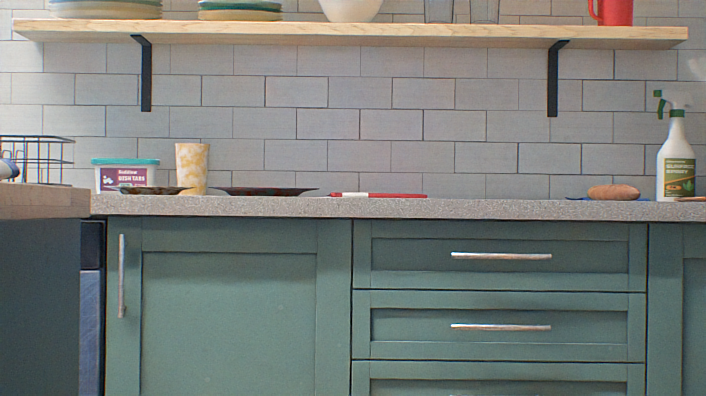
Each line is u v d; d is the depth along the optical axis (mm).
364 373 3719
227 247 3720
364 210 3680
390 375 3719
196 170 4068
